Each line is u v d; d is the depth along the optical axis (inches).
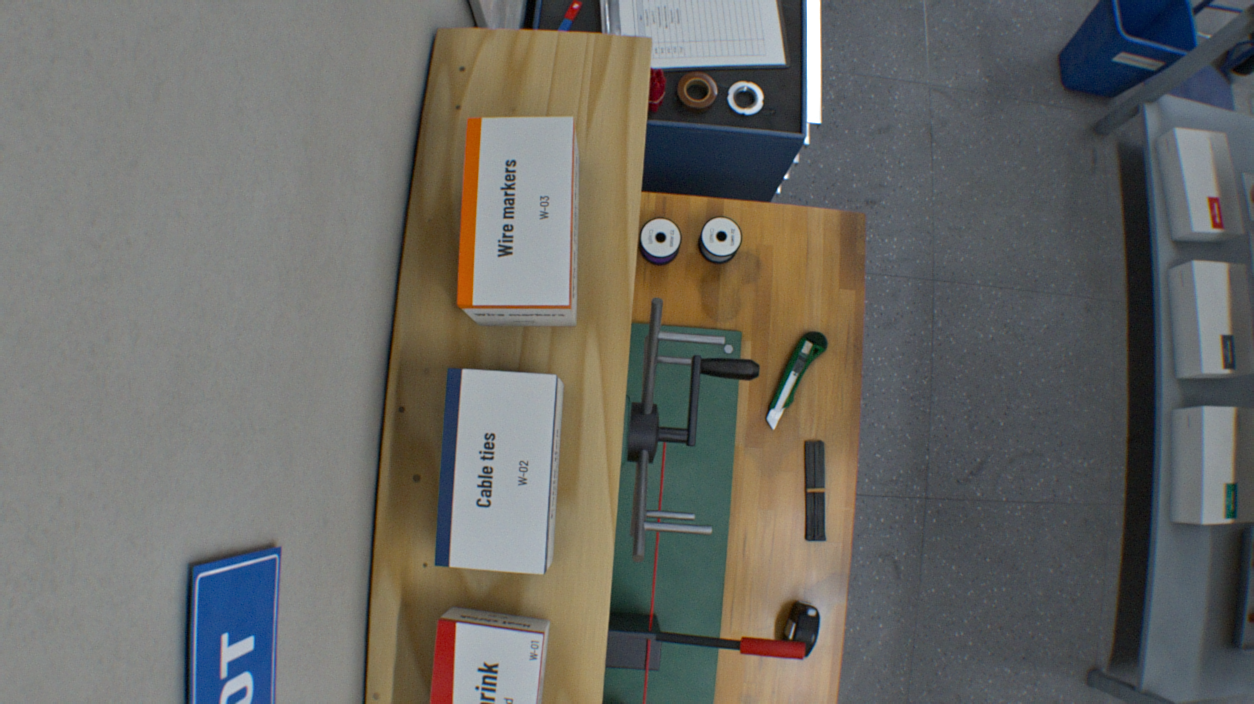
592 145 29.75
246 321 17.52
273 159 18.05
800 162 88.74
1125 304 86.85
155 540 13.92
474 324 28.95
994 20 91.21
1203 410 68.78
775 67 50.16
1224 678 70.69
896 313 86.68
